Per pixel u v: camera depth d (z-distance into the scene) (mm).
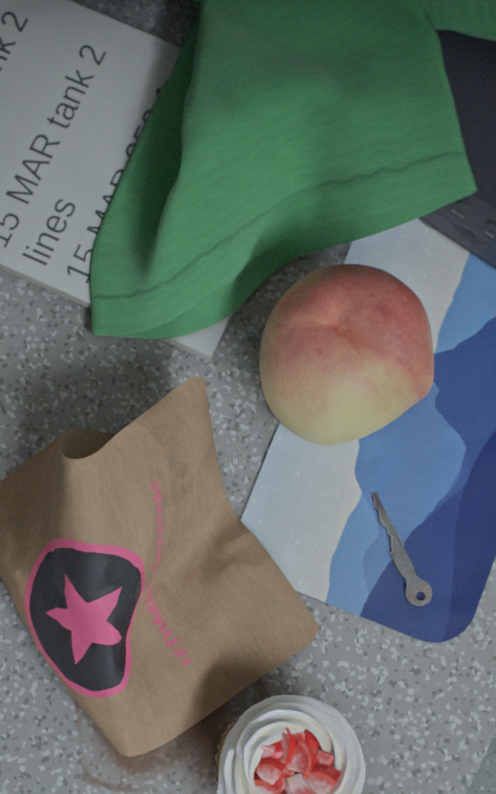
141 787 558
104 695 531
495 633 577
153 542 526
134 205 598
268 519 582
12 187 603
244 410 594
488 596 580
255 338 601
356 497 586
